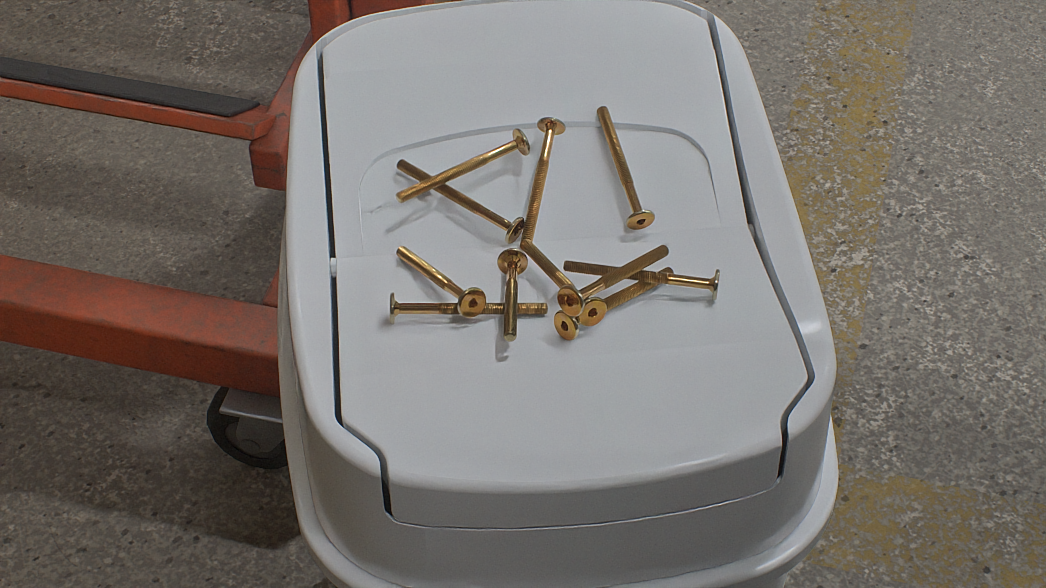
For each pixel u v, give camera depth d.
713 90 0.897
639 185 0.873
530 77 0.898
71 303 1.192
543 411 0.748
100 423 1.306
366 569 0.787
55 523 1.246
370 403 0.752
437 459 0.733
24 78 1.241
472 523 0.744
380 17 0.925
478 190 0.870
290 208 0.855
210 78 1.564
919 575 1.214
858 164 1.487
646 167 0.878
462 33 0.914
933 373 1.335
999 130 1.515
